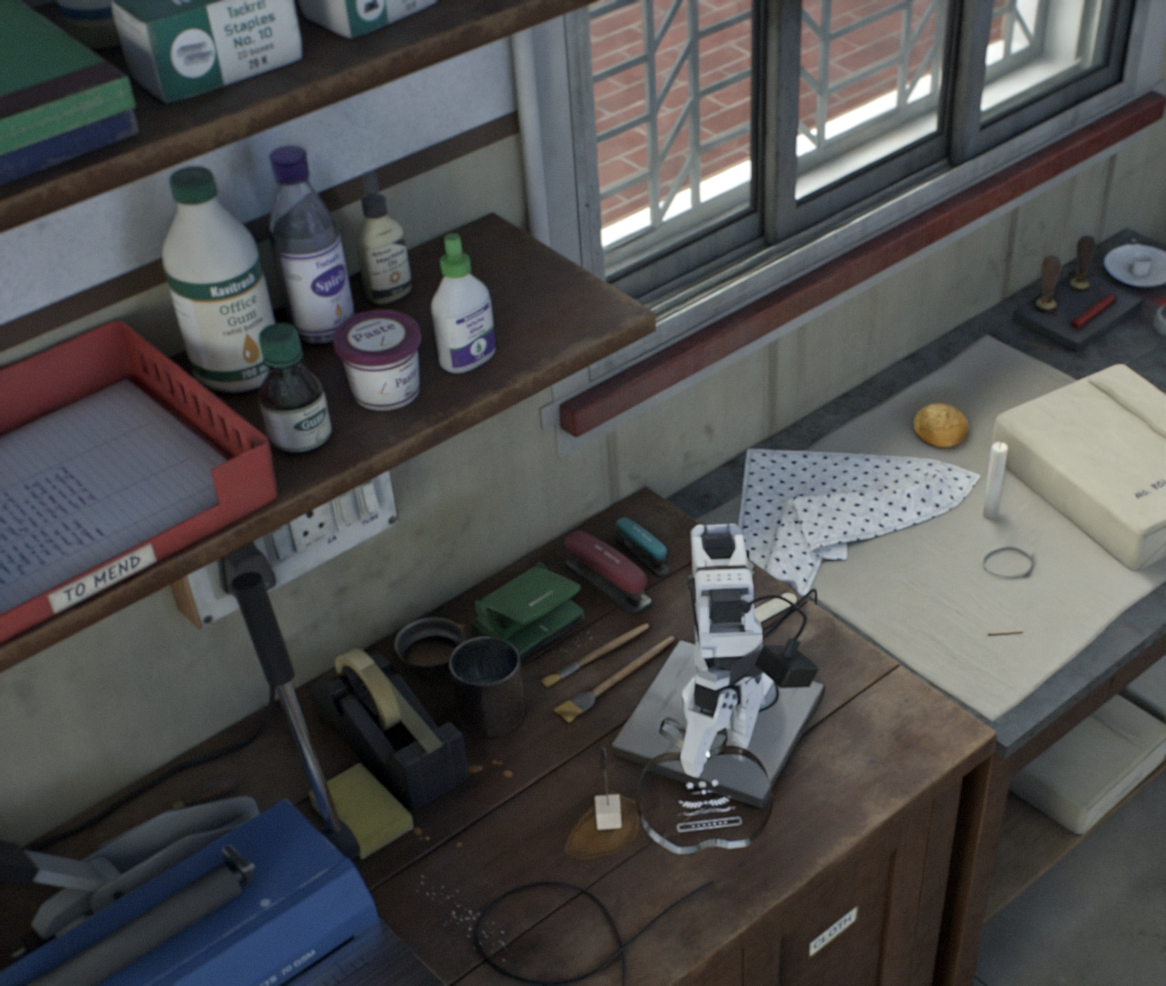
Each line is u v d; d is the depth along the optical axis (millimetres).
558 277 1684
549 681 1947
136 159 1177
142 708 1802
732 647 1621
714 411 2224
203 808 1691
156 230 1512
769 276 2148
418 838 1792
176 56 1203
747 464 2292
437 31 1303
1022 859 2518
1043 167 2404
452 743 1794
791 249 2198
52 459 1458
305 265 1537
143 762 1844
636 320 1633
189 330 1503
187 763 1855
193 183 1423
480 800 1829
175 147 1193
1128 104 2519
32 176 1148
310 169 1591
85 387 1529
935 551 2174
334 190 1622
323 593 1899
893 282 2353
